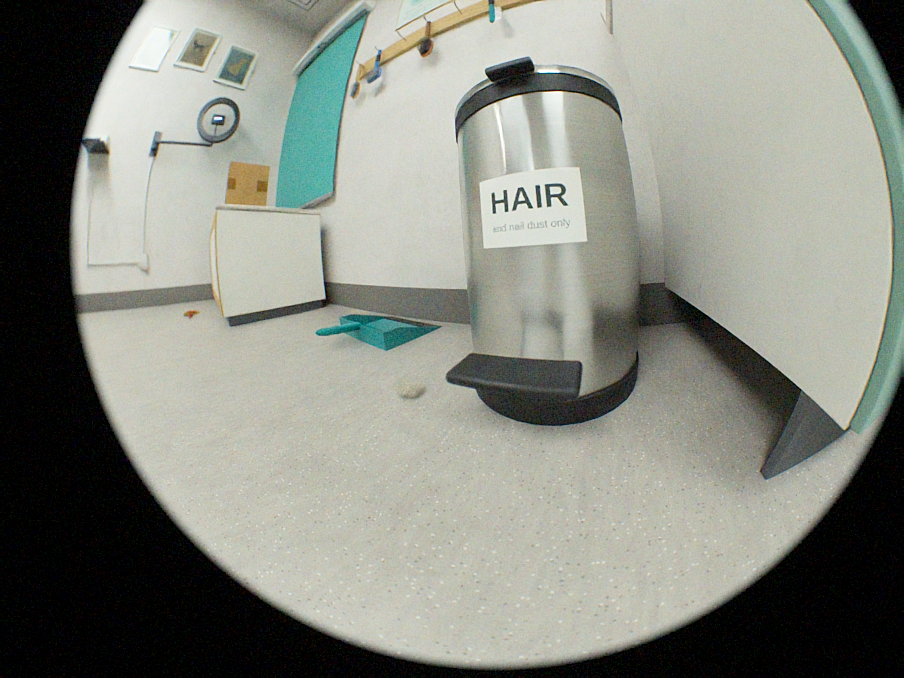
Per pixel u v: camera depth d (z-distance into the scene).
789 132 0.078
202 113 0.596
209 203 0.821
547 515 0.112
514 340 0.265
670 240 0.447
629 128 0.521
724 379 0.218
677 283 0.408
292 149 1.192
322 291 0.905
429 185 0.748
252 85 0.970
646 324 0.511
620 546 0.061
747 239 0.169
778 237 0.116
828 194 0.050
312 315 0.764
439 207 0.734
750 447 0.088
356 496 0.116
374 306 0.855
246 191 0.625
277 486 0.084
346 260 0.930
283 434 0.165
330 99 1.005
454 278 0.717
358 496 0.117
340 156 0.957
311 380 0.319
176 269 0.564
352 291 0.910
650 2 0.214
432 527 0.100
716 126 0.195
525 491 0.144
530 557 0.070
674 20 0.182
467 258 0.330
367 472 0.153
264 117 1.157
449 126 0.719
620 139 0.277
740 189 0.174
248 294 0.571
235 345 0.366
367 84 0.902
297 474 0.114
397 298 0.803
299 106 1.209
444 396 0.325
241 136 1.000
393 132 0.816
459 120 0.323
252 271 0.599
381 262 0.838
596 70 0.541
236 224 0.542
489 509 0.124
